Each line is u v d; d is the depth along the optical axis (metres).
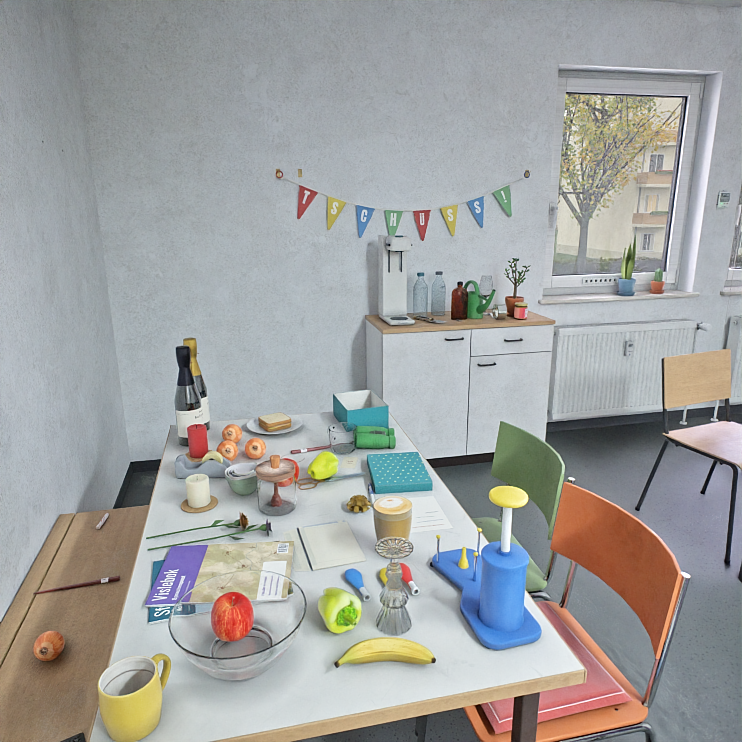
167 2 2.909
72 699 1.317
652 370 3.956
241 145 3.155
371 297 3.535
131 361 3.326
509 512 1.054
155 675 0.896
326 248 3.399
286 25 3.051
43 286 2.124
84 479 2.476
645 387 3.980
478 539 1.304
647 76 3.690
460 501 3.125
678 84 3.726
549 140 3.521
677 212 3.964
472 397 3.378
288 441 1.998
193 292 3.301
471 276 3.640
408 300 3.591
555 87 3.445
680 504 3.077
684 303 4.034
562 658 1.043
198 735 0.898
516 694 0.995
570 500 1.562
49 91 2.370
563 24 3.359
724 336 4.180
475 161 3.456
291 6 3.033
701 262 3.977
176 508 1.566
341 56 3.147
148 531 1.457
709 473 3.118
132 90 2.975
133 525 2.027
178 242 3.214
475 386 3.363
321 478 1.678
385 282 3.316
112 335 3.228
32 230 2.049
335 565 1.310
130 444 3.449
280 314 3.441
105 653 1.451
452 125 3.372
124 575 1.755
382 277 3.313
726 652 2.071
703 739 1.738
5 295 1.767
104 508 2.779
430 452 3.412
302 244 3.363
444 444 3.419
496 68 3.342
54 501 2.077
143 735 0.889
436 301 3.633
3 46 1.897
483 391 3.383
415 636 1.099
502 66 3.346
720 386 2.927
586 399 3.901
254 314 3.408
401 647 1.028
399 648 1.027
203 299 3.323
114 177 3.061
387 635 1.102
